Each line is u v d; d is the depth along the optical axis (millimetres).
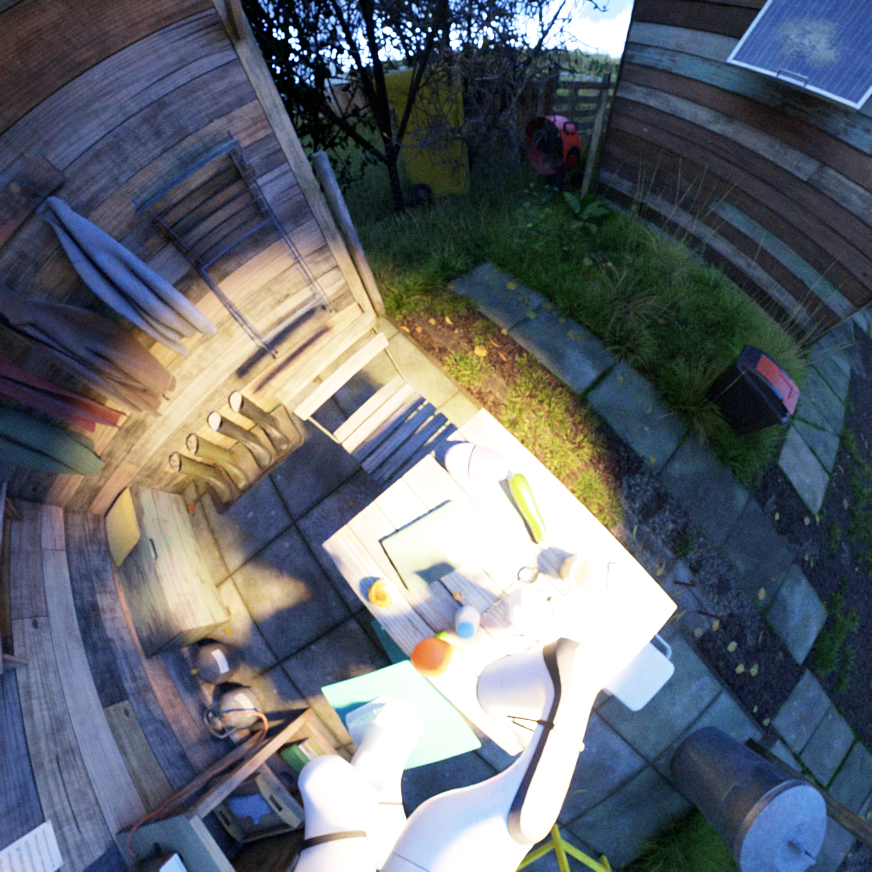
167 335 811
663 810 596
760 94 539
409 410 1114
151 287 663
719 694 817
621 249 1872
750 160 844
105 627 753
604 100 1214
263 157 688
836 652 660
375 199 2481
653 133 1219
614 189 1885
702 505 1224
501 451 767
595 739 881
